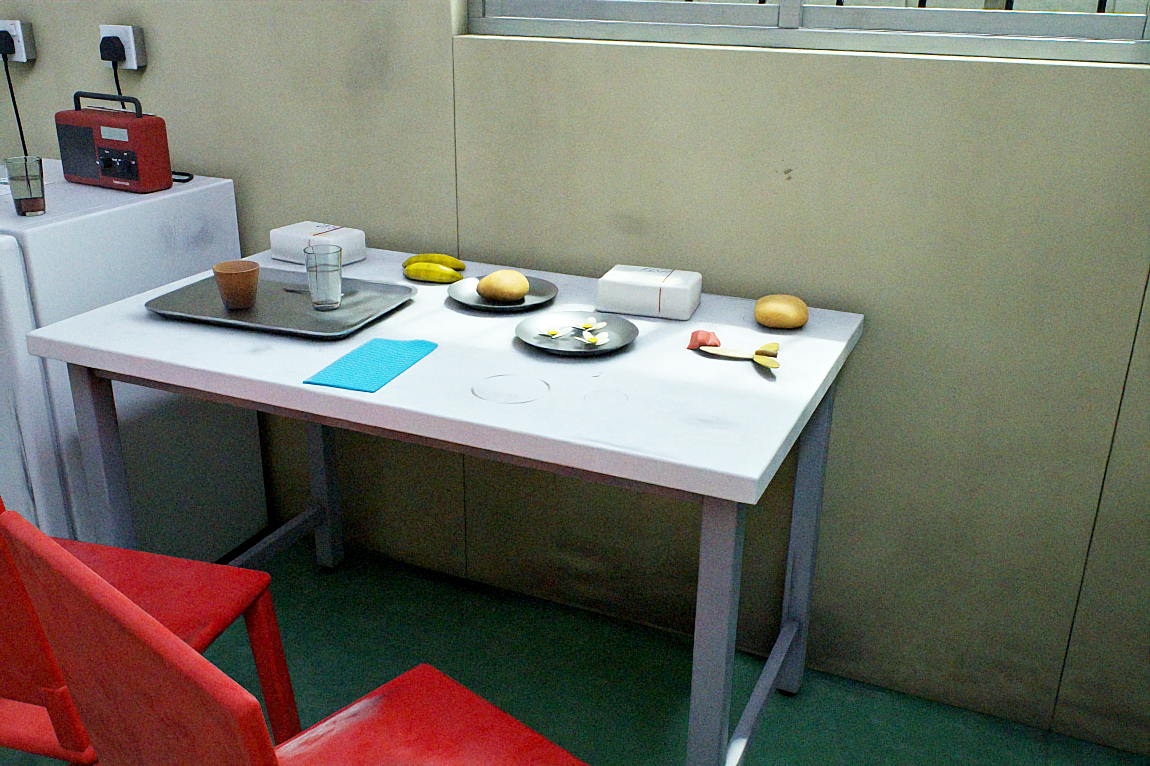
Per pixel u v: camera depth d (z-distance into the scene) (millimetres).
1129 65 1570
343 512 2479
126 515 1805
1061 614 1862
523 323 1675
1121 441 1726
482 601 2313
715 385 1484
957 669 1977
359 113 2105
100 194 2074
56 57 2376
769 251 1860
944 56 1678
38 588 910
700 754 1435
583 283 1943
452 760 1210
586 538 2222
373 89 2074
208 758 770
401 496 2390
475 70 1973
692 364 1561
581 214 1982
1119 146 1589
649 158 1893
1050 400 1750
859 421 1896
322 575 2401
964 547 1894
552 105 1934
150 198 2046
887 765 1857
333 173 2177
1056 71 1590
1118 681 1860
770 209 1835
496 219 2059
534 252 2049
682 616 2187
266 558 2192
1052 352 1724
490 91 1975
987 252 1714
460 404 1409
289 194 2240
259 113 2203
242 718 685
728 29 1822
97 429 1718
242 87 2198
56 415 1922
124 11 2257
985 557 1884
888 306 1807
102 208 1961
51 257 1853
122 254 1995
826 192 1786
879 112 1710
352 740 1239
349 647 2152
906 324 1805
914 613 1975
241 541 2449
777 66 1751
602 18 1913
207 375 1519
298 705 1984
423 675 1353
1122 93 1565
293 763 1202
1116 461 1740
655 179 1901
